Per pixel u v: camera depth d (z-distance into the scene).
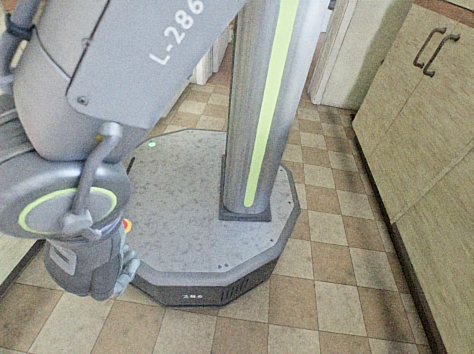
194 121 1.341
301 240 0.879
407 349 0.664
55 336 0.588
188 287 0.503
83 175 0.115
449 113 0.674
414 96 0.839
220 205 0.617
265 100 0.368
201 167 0.718
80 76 0.092
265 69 0.333
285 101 0.371
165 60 0.103
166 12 0.088
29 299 0.637
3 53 0.097
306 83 1.939
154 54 0.098
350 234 0.924
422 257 0.695
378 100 1.088
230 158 0.477
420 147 0.771
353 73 1.519
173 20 0.091
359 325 0.694
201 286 0.501
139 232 0.542
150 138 0.786
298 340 0.649
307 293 0.744
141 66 0.100
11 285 0.654
